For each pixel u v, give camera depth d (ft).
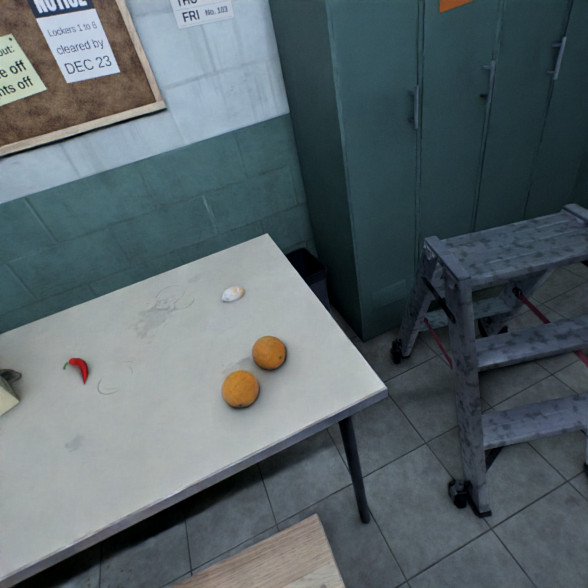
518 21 3.730
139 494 1.994
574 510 3.462
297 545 2.469
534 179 5.113
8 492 2.170
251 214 5.347
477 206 4.969
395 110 3.738
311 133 4.358
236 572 2.418
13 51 3.455
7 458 2.371
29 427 2.546
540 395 4.428
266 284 3.335
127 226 4.766
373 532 3.659
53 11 3.414
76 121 3.931
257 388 2.253
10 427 2.582
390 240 4.687
